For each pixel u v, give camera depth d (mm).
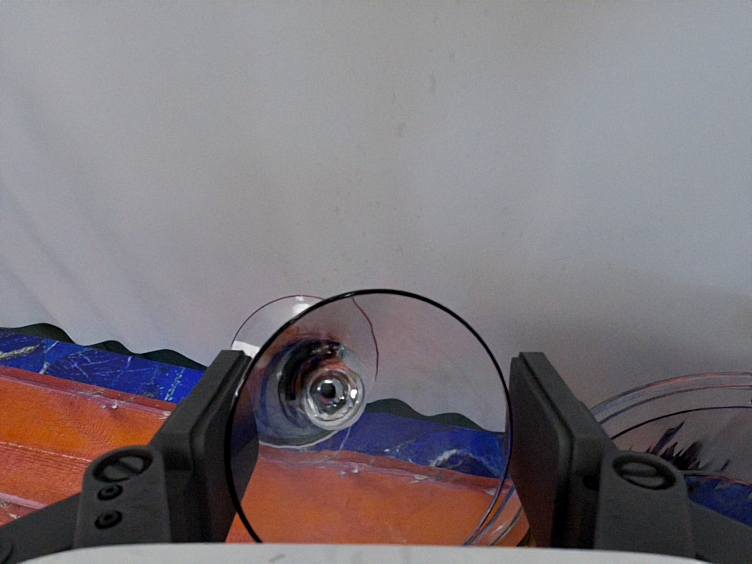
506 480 494
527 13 227
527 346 407
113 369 587
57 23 290
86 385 575
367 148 309
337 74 273
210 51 275
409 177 308
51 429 544
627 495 80
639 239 305
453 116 271
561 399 104
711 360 369
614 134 256
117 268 487
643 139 258
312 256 382
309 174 324
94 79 316
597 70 231
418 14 234
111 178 374
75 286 527
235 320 511
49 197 419
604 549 70
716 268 298
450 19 233
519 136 271
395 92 272
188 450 94
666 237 296
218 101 300
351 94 283
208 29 264
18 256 491
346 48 263
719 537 80
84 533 73
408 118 278
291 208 346
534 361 121
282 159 315
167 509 81
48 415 554
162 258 441
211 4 252
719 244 285
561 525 98
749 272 297
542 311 371
